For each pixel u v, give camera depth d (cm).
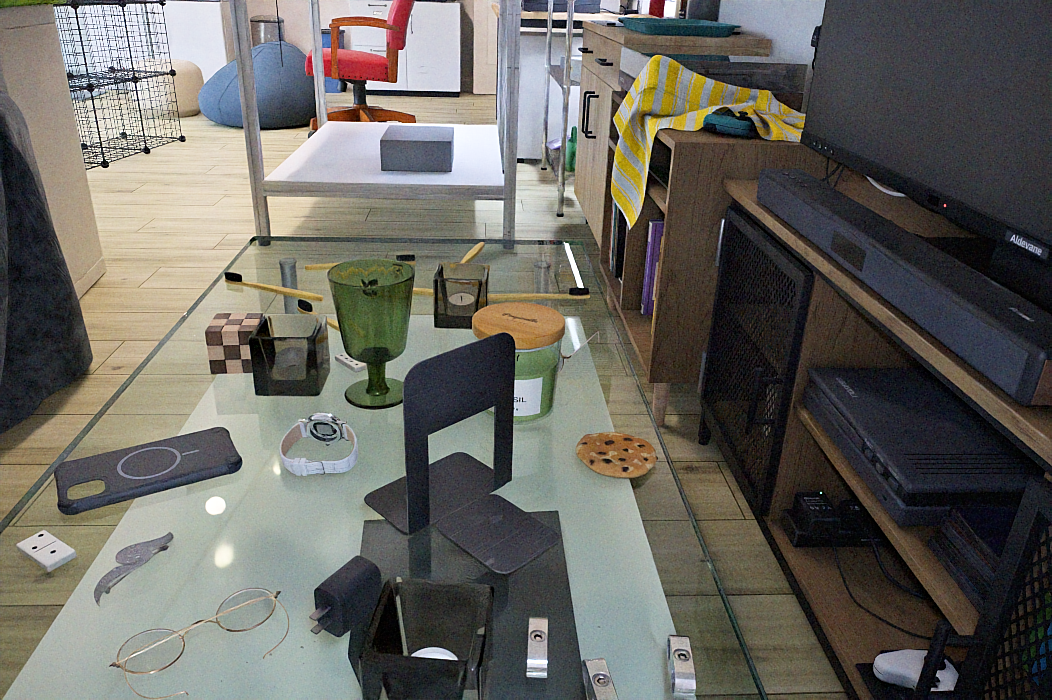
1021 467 91.6
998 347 68.4
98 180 357.5
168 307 225.0
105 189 343.3
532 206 340.2
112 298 229.8
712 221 151.1
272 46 501.3
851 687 98.9
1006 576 67.9
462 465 78.9
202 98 487.2
